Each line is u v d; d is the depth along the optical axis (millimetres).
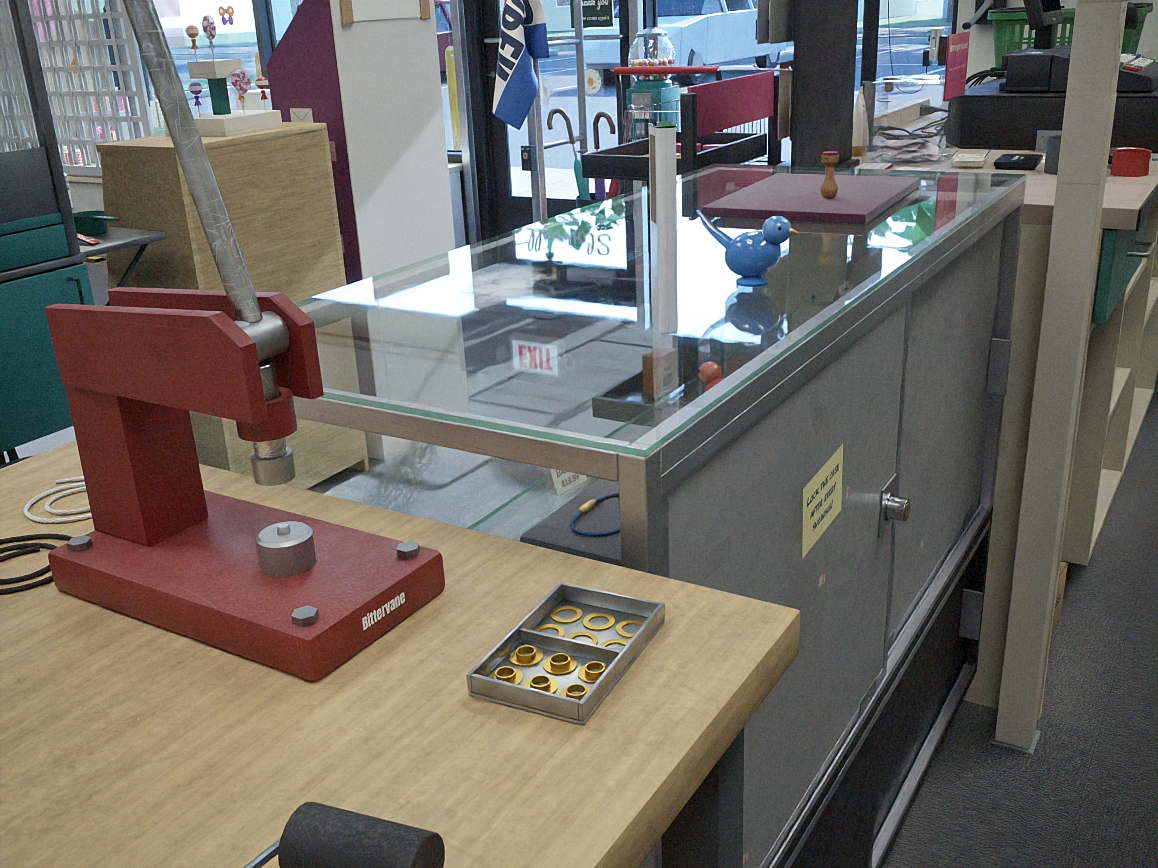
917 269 1235
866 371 1150
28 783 548
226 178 2645
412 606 678
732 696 592
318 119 2997
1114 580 2464
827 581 1148
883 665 1412
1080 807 1797
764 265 1104
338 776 542
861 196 1490
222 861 491
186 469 735
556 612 670
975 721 2018
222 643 649
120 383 669
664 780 530
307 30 2914
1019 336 1803
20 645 671
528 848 490
